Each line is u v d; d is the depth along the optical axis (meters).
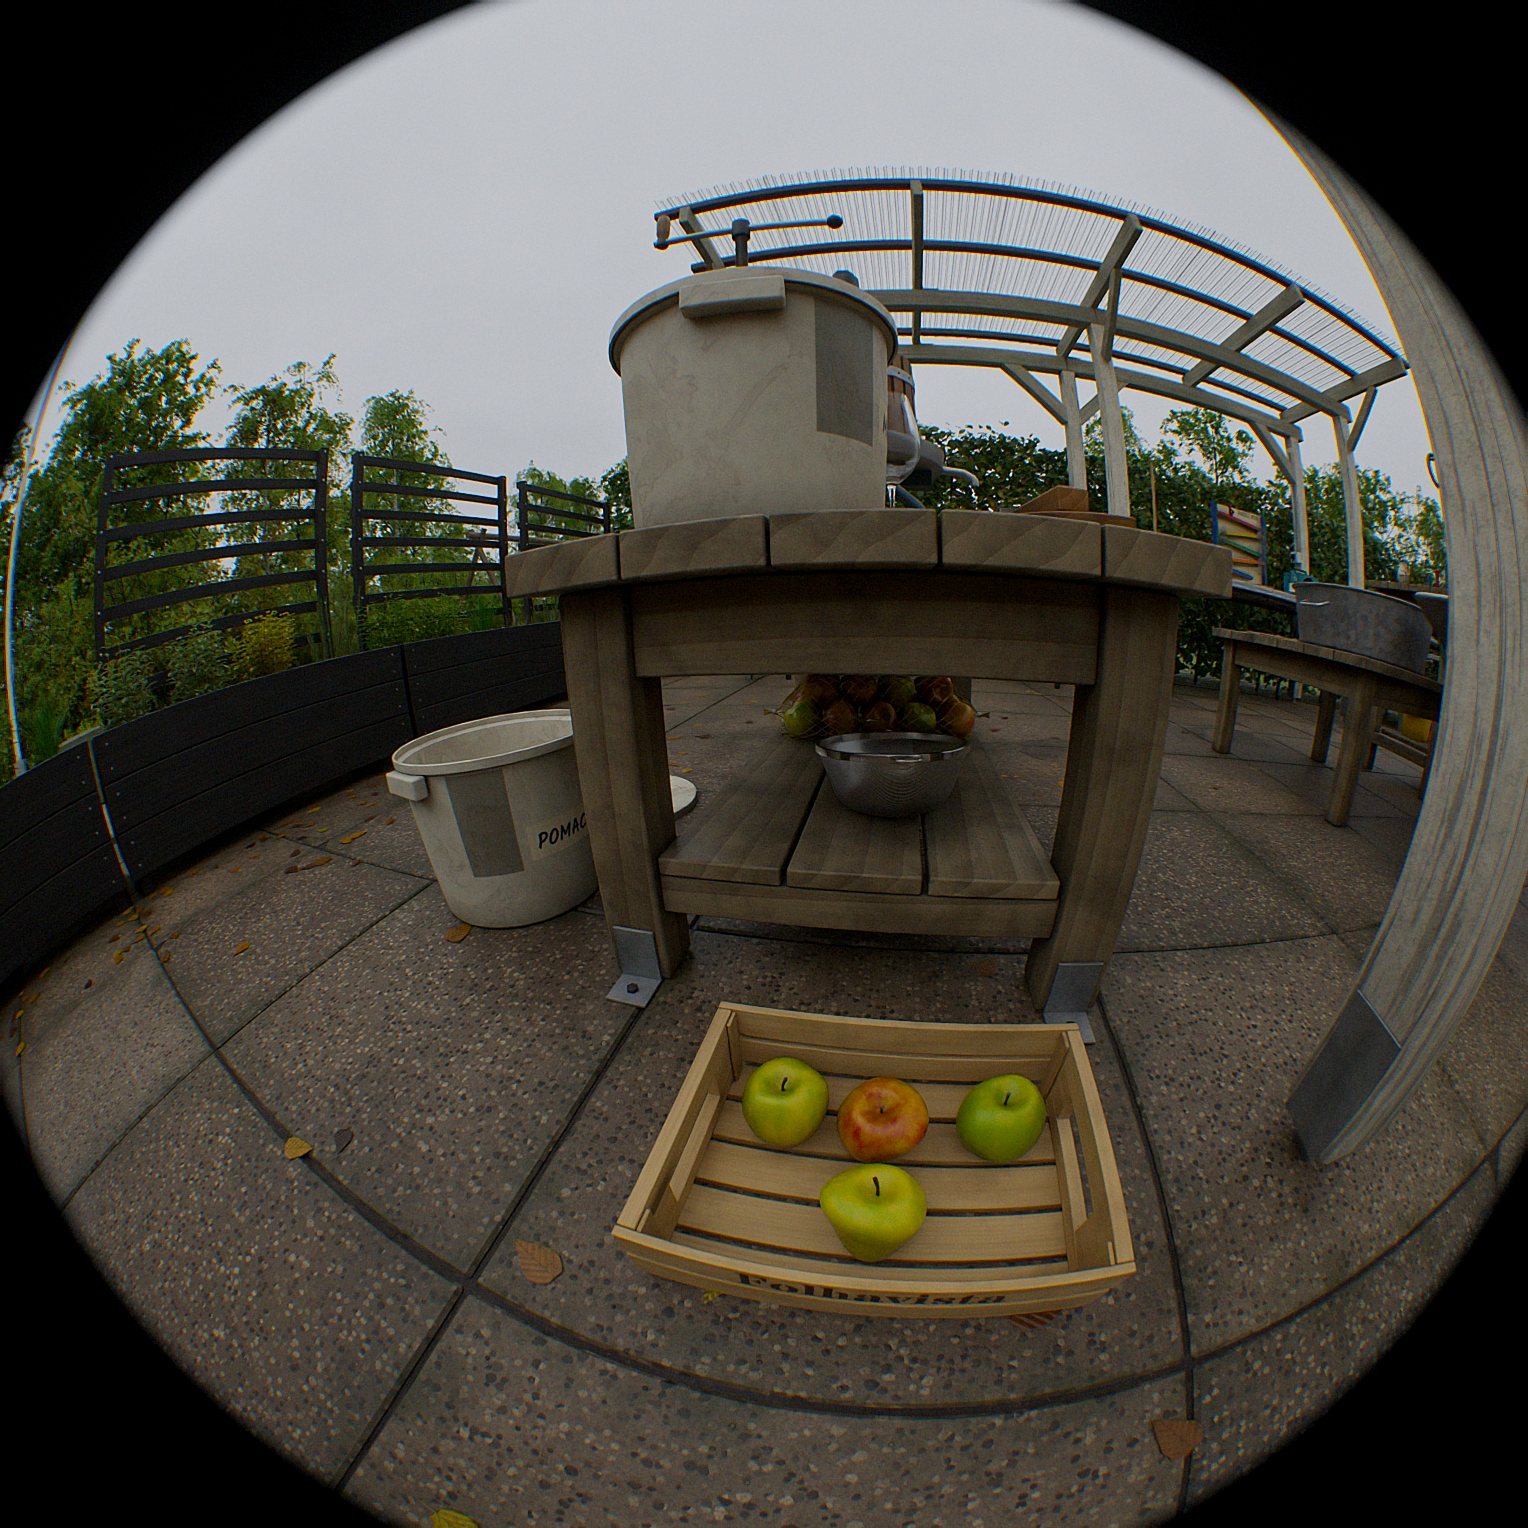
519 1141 0.331
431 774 0.530
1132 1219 0.222
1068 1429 0.080
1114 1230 0.171
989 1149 0.284
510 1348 0.155
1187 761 1.241
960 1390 0.136
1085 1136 0.252
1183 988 0.443
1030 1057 0.357
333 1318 0.112
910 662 0.393
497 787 0.565
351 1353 0.092
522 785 0.584
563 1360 0.157
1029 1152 0.303
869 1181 0.261
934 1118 0.354
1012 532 0.297
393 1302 0.154
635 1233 0.207
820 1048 0.395
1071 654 0.359
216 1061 0.287
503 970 0.553
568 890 0.673
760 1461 0.099
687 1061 0.437
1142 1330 0.131
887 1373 0.158
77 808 0.332
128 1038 0.221
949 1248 0.239
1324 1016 0.317
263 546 1.042
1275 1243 0.134
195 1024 0.320
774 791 0.676
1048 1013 0.453
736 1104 0.381
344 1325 0.112
